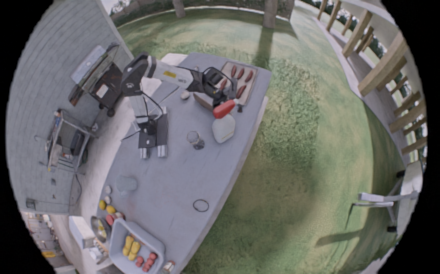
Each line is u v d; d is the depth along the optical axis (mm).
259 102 708
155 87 1807
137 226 458
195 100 741
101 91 1293
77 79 794
